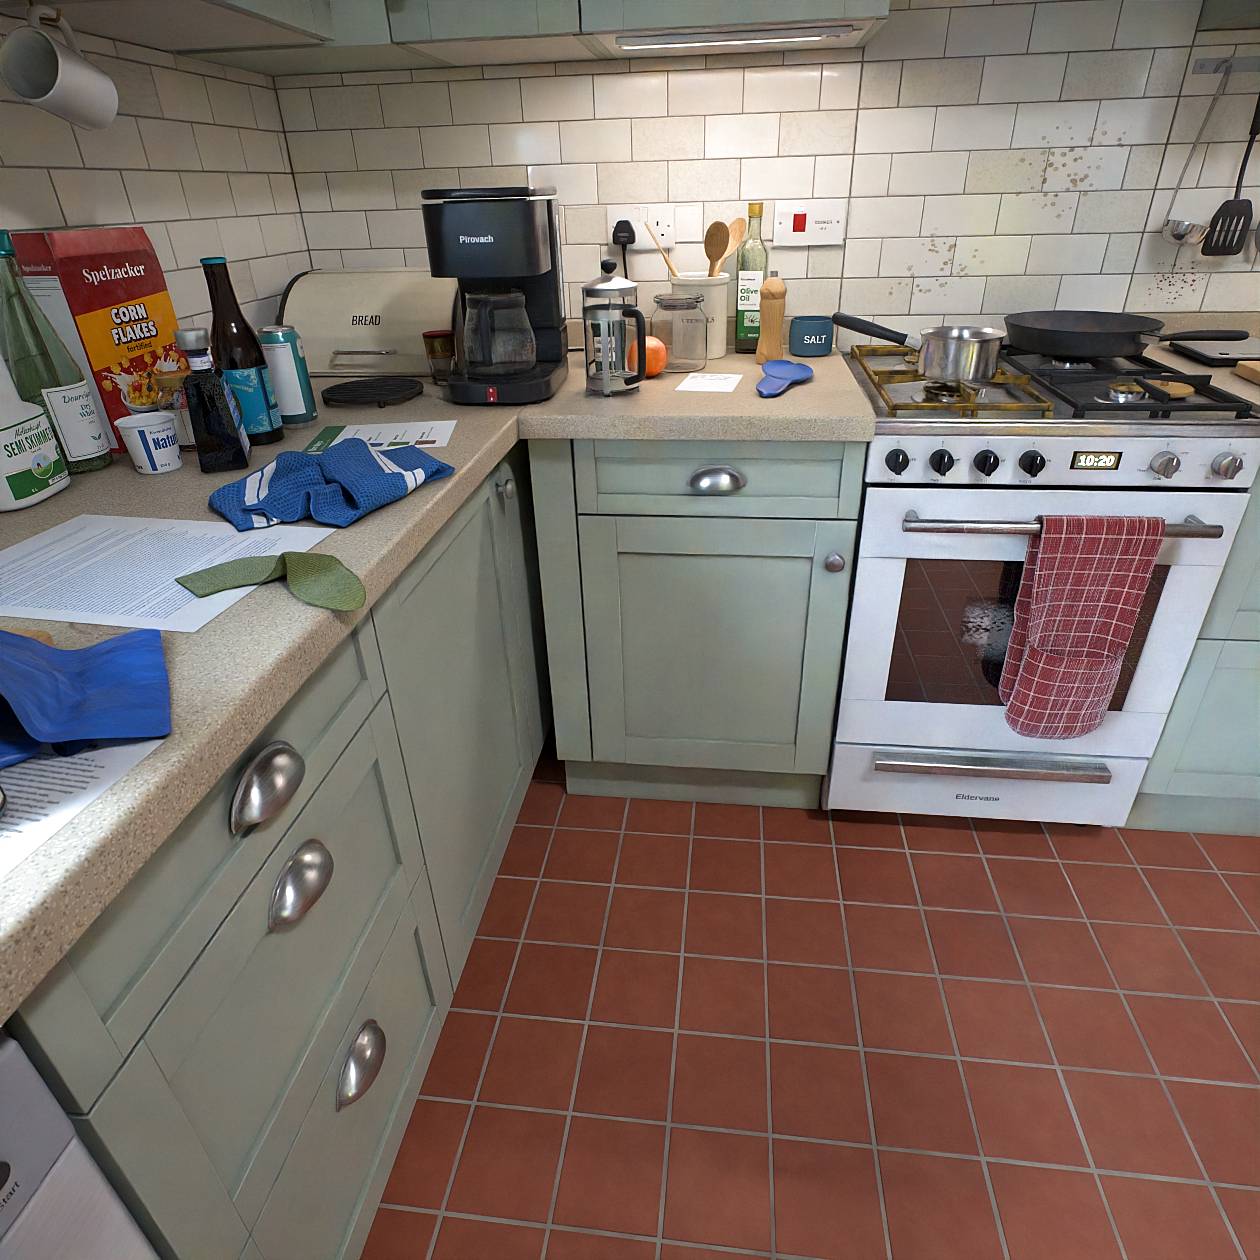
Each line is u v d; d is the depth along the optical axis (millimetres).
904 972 1408
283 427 1265
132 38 1243
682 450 1343
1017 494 1292
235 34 1236
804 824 1736
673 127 1624
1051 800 1590
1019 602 1356
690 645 1540
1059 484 1284
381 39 1350
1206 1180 1105
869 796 1640
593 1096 1228
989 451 1260
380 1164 966
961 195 1623
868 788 1630
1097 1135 1159
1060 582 1288
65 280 1054
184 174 1417
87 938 513
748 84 1573
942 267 1691
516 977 1417
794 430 1264
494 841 1406
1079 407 1245
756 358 1623
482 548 1300
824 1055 1276
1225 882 1567
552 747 1999
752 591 1467
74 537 876
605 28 1303
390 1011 998
